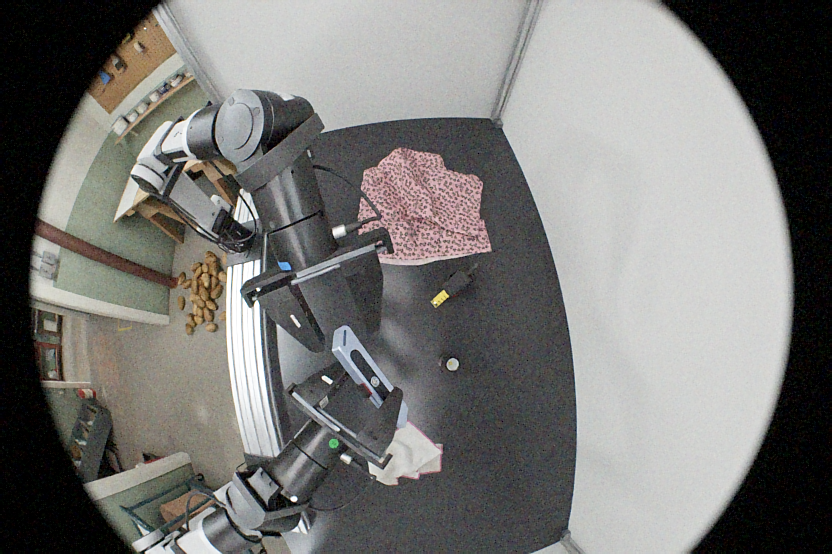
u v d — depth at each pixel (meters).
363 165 0.662
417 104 0.648
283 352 0.548
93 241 0.559
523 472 0.483
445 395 0.532
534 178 0.612
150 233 1.131
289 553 0.936
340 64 0.452
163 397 1.169
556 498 0.455
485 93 0.605
